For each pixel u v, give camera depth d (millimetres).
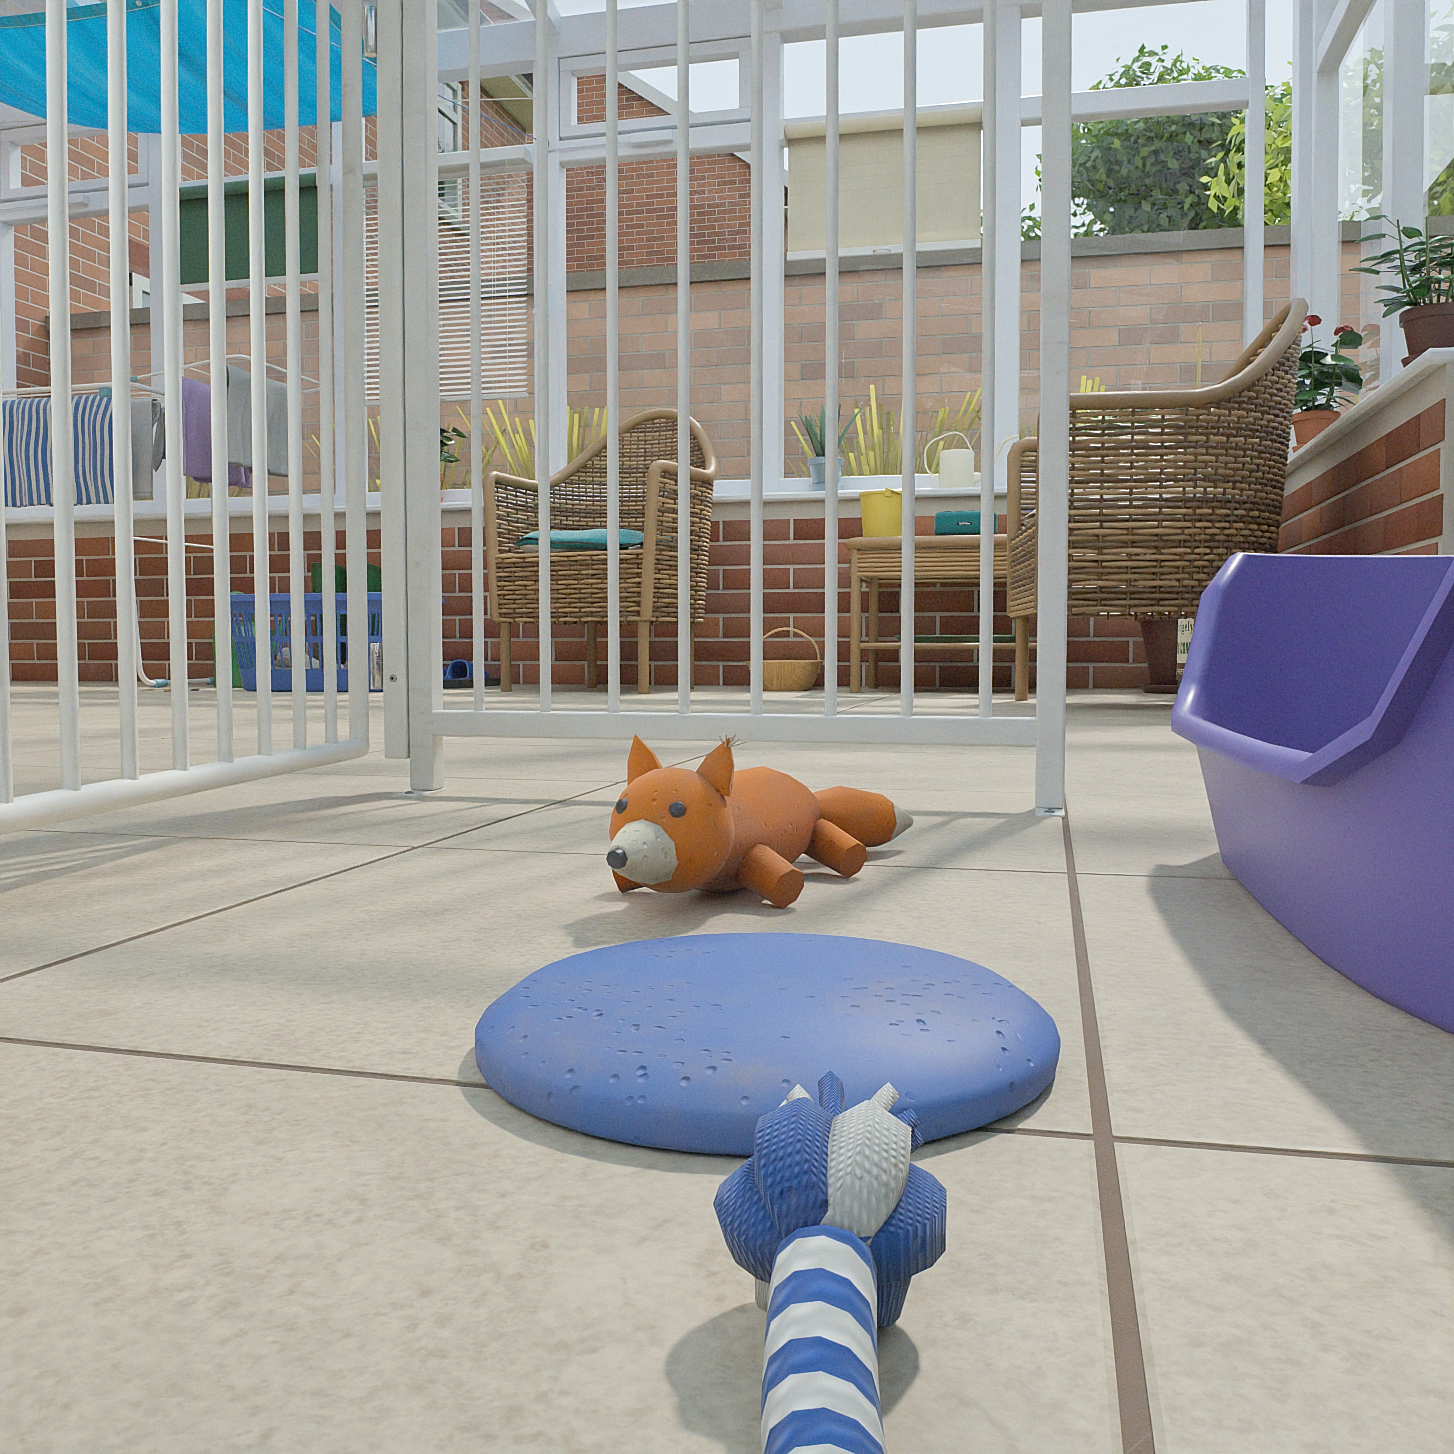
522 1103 343
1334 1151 320
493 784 1179
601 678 4146
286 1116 344
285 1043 408
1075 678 3799
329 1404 212
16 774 1266
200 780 829
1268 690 842
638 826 579
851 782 1195
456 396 4285
